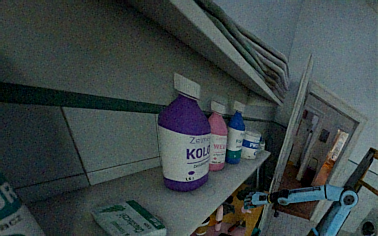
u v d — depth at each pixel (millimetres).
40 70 185
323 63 1599
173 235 256
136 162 333
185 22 163
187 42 306
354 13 1430
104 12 215
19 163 188
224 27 241
